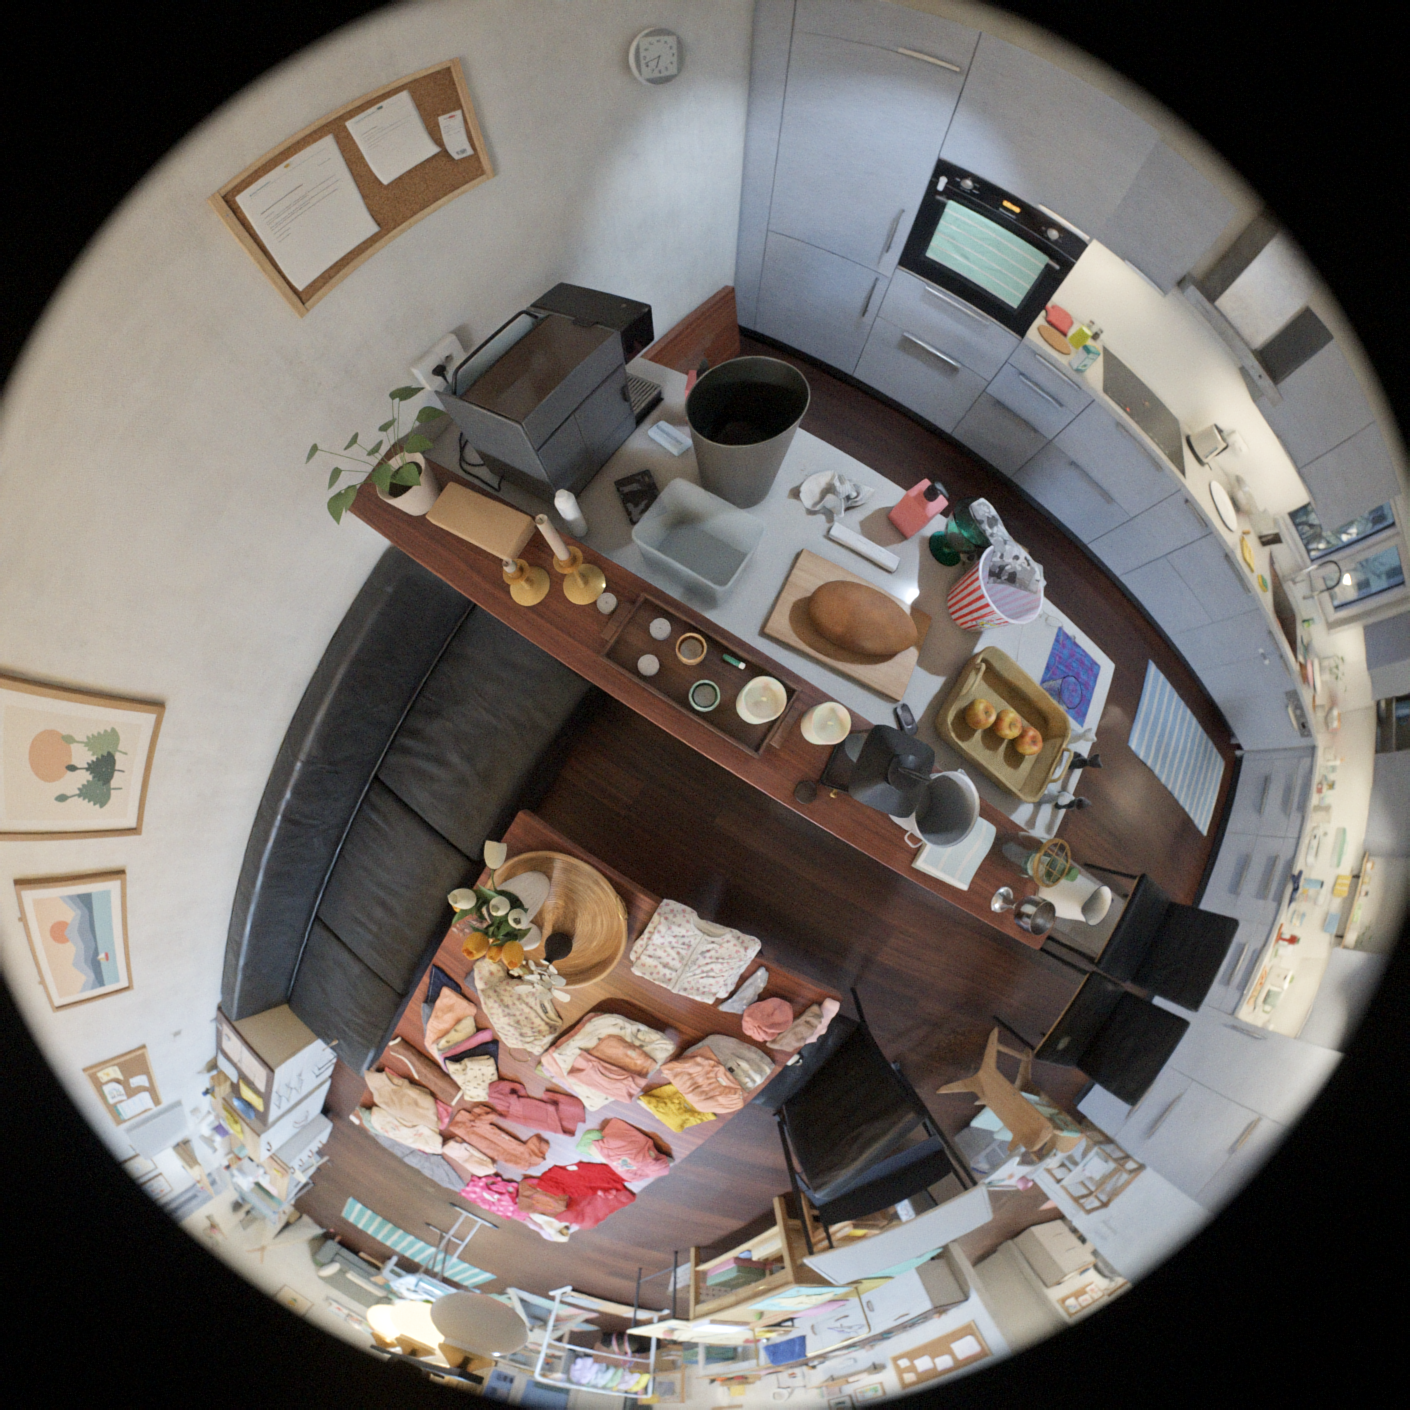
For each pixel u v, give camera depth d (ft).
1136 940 4.052
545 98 1.233
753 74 1.755
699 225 4.010
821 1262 2.027
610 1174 2.929
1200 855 5.596
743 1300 2.386
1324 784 2.573
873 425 6.751
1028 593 2.769
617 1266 4.270
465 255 2.232
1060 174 1.351
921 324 4.741
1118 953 4.027
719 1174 4.968
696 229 4.043
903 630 2.879
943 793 2.502
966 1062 5.251
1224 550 3.584
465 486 2.971
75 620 0.899
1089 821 5.824
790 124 2.464
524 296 3.083
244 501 2.019
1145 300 2.613
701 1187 4.903
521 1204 2.659
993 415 5.393
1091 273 2.980
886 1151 2.473
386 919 4.237
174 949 2.170
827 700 2.755
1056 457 5.173
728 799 5.957
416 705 4.574
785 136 2.688
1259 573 3.382
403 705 4.511
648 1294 3.939
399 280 1.961
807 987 3.328
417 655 4.352
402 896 4.281
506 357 2.310
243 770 3.050
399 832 4.368
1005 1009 5.388
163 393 0.938
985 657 3.066
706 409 2.745
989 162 1.791
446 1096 3.036
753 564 3.266
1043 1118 3.009
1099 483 4.900
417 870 4.312
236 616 2.414
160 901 2.017
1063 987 5.384
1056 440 4.911
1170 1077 2.875
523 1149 2.958
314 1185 3.983
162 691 1.871
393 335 2.305
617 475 3.372
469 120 1.072
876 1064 3.413
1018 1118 3.368
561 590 2.853
